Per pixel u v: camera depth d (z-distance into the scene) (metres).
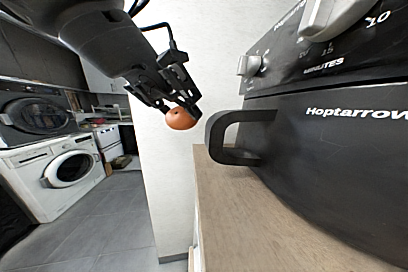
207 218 0.106
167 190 0.447
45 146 0.800
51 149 0.836
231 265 0.075
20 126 0.701
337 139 0.069
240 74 0.146
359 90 0.060
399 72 0.050
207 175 0.174
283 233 0.096
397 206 0.057
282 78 0.103
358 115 0.061
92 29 0.087
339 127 0.068
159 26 0.157
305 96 0.085
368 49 0.054
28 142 0.755
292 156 0.095
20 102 0.698
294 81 0.092
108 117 2.214
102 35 0.091
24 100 0.716
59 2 0.074
